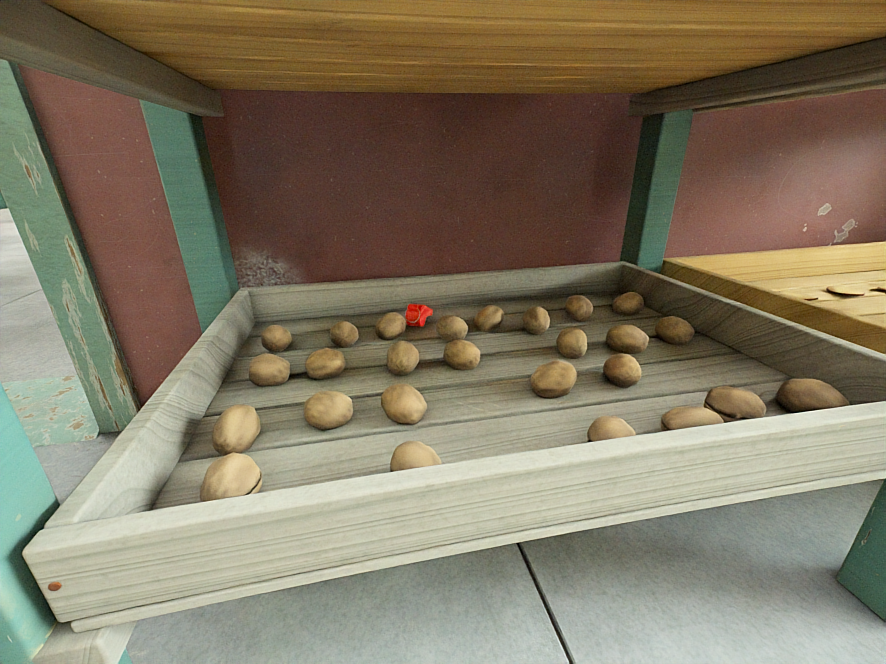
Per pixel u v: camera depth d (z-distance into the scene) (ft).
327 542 0.633
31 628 0.576
